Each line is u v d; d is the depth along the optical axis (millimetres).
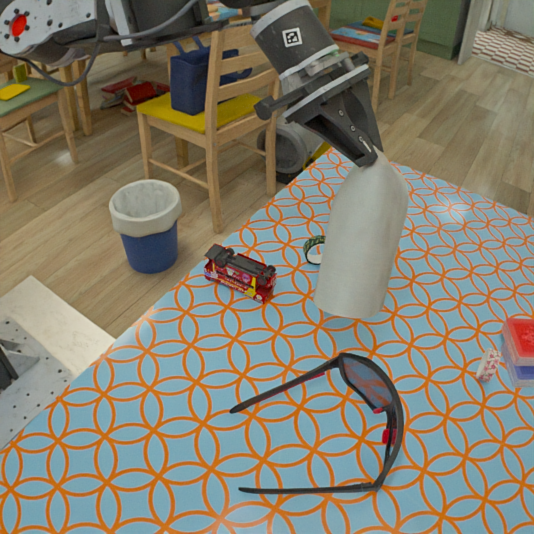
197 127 1593
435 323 555
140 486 395
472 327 552
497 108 3167
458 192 781
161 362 500
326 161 829
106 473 401
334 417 459
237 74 1558
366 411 464
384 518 380
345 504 391
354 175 403
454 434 443
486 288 604
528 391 481
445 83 3458
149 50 3739
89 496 382
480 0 3692
